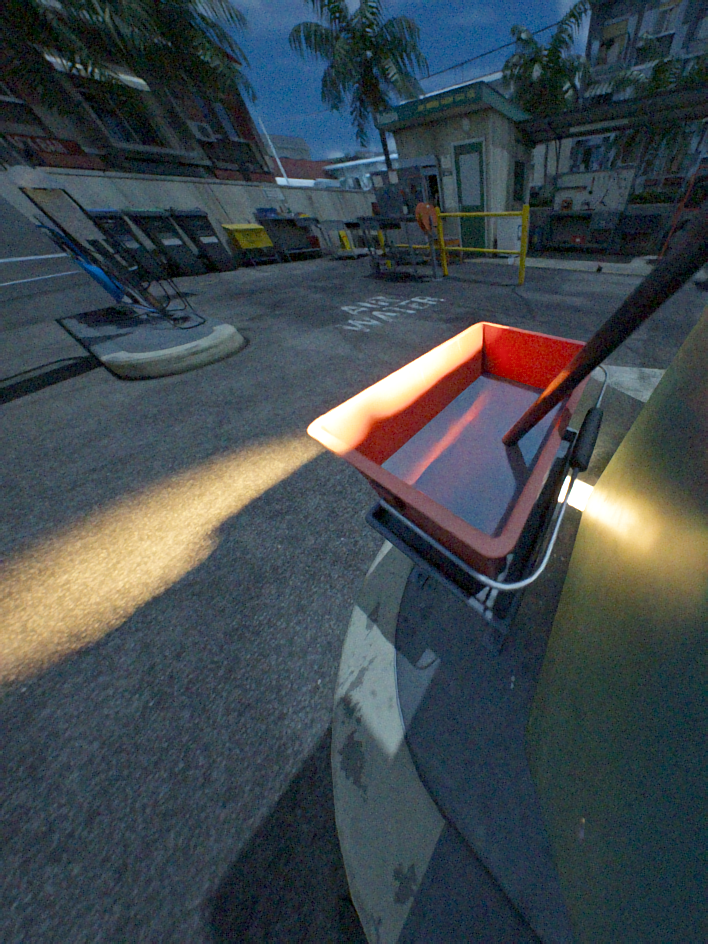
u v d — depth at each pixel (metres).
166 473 0.994
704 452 0.165
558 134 5.273
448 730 0.403
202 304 2.968
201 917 0.360
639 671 0.144
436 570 0.295
